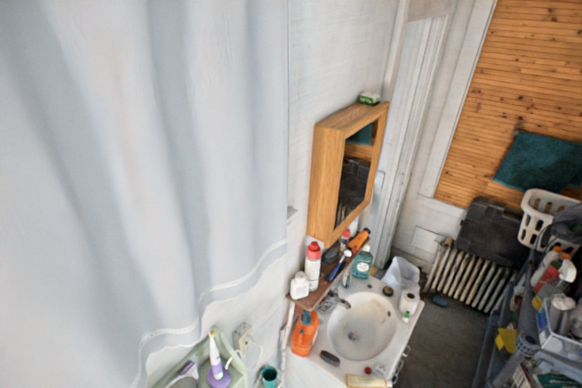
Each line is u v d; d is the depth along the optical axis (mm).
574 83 1826
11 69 356
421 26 1987
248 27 611
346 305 1653
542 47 1839
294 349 1487
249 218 825
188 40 550
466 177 2398
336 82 1132
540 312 1468
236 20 575
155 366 874
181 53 554
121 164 522
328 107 1148
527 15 1817
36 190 408
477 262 2435
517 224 2184
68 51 423
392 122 2455
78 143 475
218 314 1038
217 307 1019
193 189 697
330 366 1468
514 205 2288
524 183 2129
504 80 2009
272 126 793
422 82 2117
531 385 1494
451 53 2111
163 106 545
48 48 409
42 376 517
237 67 612
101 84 454
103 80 450
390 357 1509
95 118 477
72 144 467
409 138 2332
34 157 393
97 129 485
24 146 381
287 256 1305
